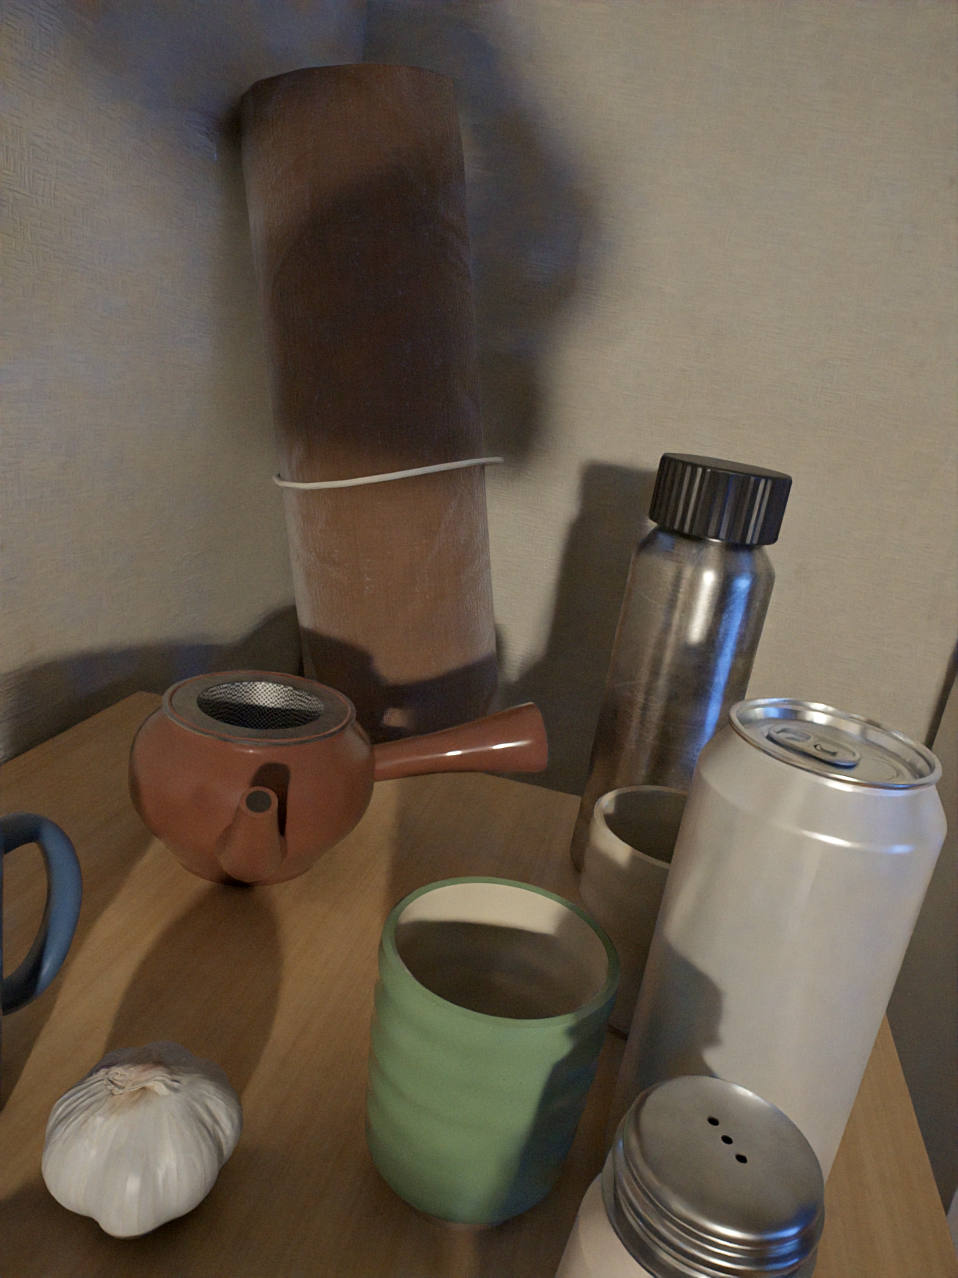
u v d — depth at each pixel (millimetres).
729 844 238
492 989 304
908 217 725
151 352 573
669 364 790
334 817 399
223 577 733
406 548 626
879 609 807
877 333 751
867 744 261
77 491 531
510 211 784
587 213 772
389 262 582
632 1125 174
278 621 861
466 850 471
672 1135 172
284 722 451
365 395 601
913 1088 683
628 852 327
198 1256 249
